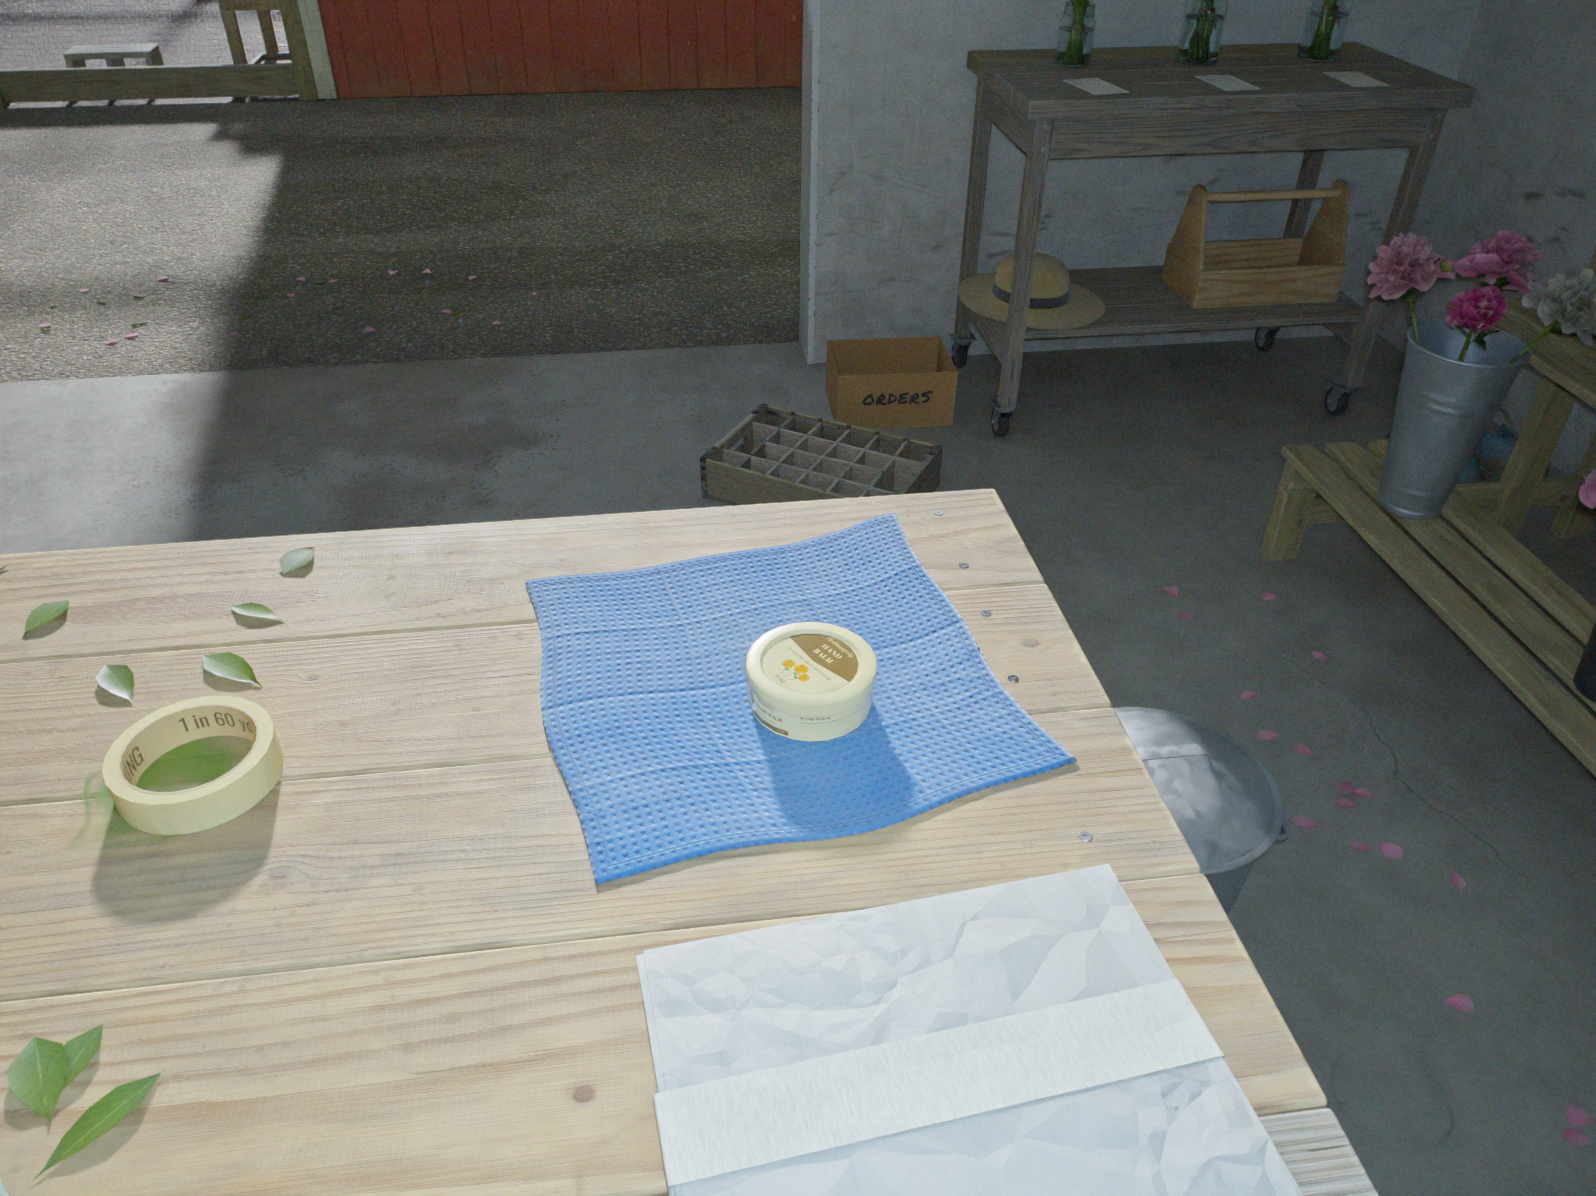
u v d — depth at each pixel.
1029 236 2.640
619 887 0.656
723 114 5.550
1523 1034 1.604
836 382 2.956
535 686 0.796
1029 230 2.632
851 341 3.101
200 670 0.807
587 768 0.729
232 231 4.191
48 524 2.623
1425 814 1.934
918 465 2.682
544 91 5.832
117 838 0.684
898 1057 0.558
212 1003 0.595
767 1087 0.546
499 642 0.834
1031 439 2.970
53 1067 0.562
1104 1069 0.554
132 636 0.837
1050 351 3.402
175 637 0.837
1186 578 2.478
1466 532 2.184
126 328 3.497
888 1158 0.519
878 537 0.942
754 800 0.709
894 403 2.975
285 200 4.474
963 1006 0.582
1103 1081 0.549
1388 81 2.600
